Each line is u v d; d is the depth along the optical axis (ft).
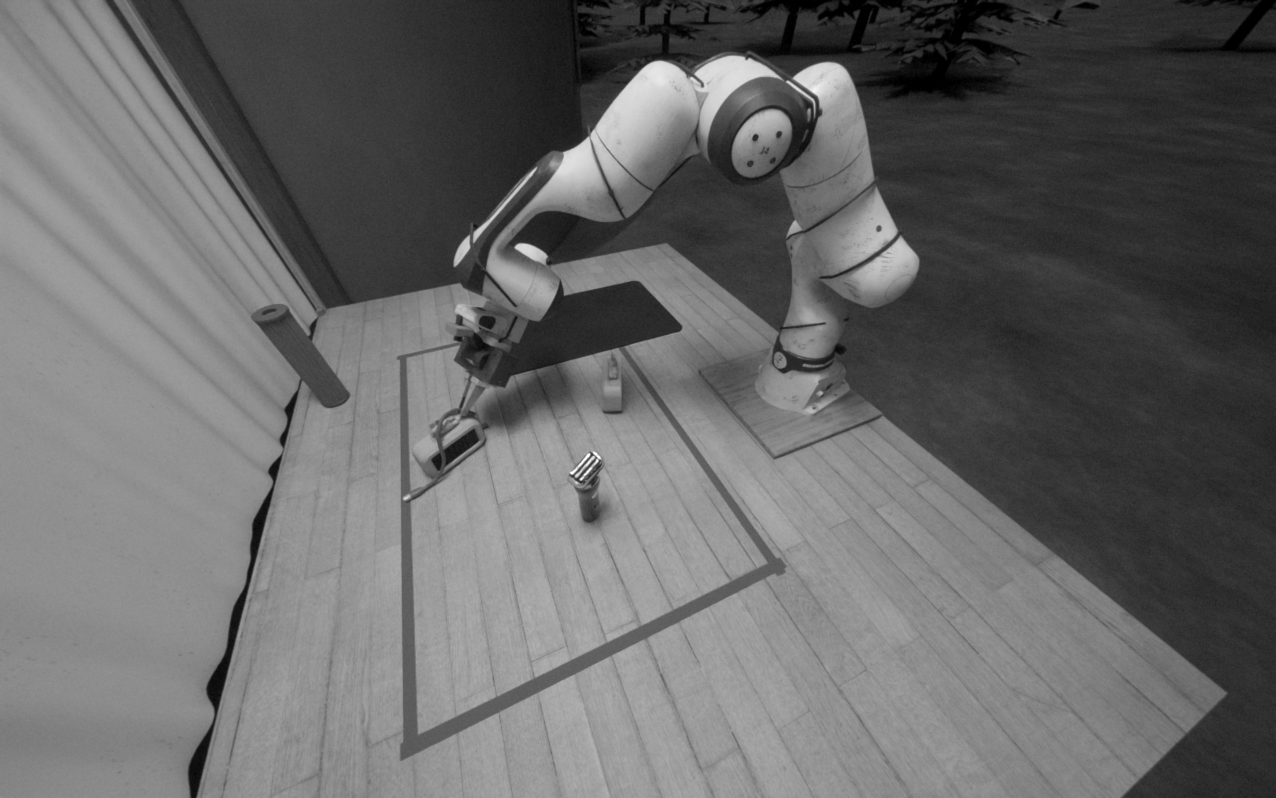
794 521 2.244
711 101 1.444
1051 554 2.080
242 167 4.383
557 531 2.223
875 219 1.813
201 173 2.788
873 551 2.110
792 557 2.094
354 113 5.657
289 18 4.734
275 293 3.308
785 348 2.590
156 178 2.326
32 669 1.177
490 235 1.803
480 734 1.589
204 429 2.076
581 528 2.234
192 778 1.981
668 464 2.546
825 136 1.532
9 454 1.251
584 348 3.438
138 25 2.414
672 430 2.756
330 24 5.062
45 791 1.114
